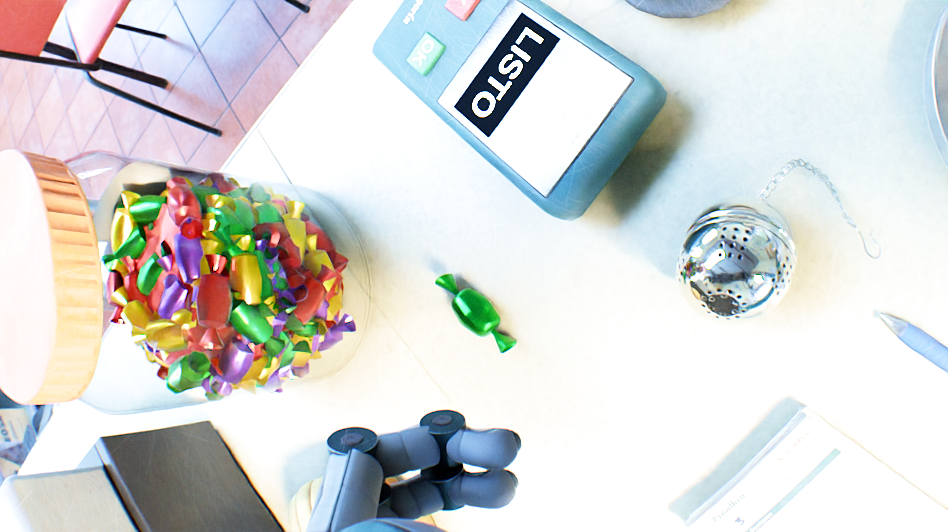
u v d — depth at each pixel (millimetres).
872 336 224
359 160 359
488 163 326
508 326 297
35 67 2377
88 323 180
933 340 206
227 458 331
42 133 2211
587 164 270
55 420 440
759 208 229
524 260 303
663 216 281
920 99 243
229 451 346
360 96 371
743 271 212
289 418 334
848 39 265
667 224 280
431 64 323
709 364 252
